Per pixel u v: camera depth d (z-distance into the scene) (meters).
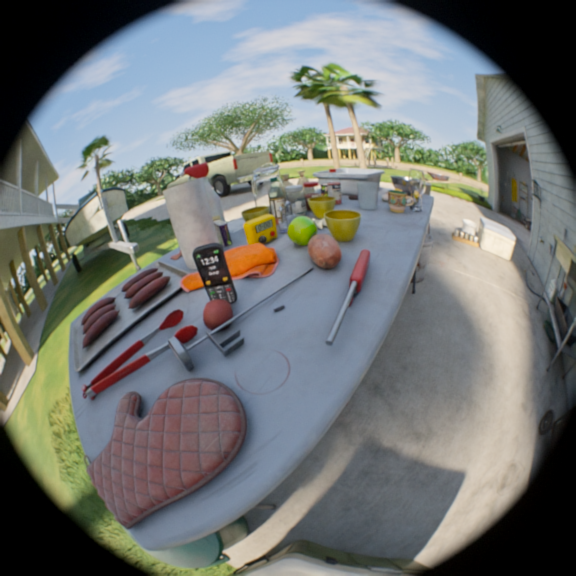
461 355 0.909
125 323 0.389
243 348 0.303
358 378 0.244
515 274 1.319
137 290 0.470
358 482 0.556
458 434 0.556
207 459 0.150
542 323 0.661
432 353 0.990
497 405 0.536
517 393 0.479
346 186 1.011
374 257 0.464
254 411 0.220
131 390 0.246
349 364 0.255
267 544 0.317
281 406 0.222
